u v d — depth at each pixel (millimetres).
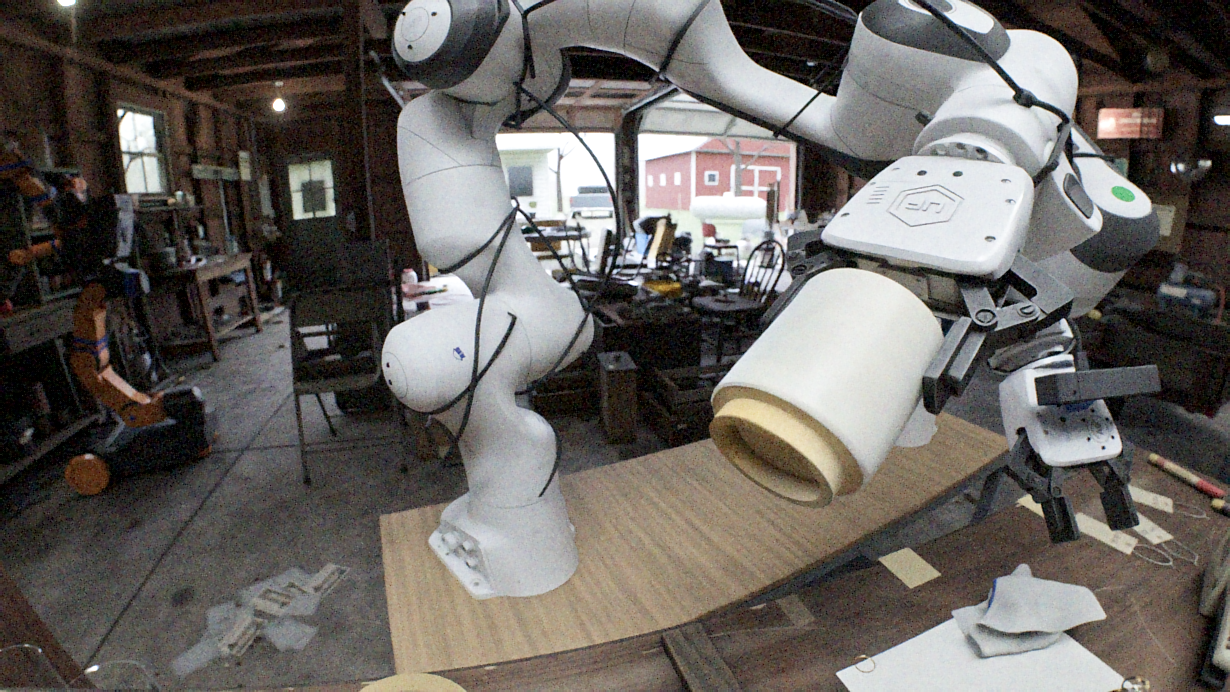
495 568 560
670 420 2119
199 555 1340
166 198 3326
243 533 1484
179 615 1081
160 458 1768
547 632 516
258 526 1533
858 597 451
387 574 594
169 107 3316
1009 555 478
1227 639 250
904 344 193
